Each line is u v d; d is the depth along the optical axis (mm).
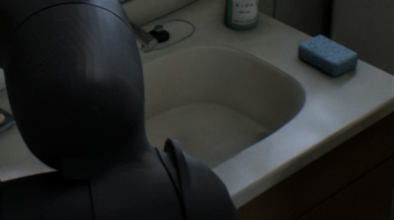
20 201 701
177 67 2056
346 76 1936
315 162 1795
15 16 799
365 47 2364
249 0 2068
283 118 1954
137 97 722
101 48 731
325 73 1949
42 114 706
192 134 2026
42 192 705
